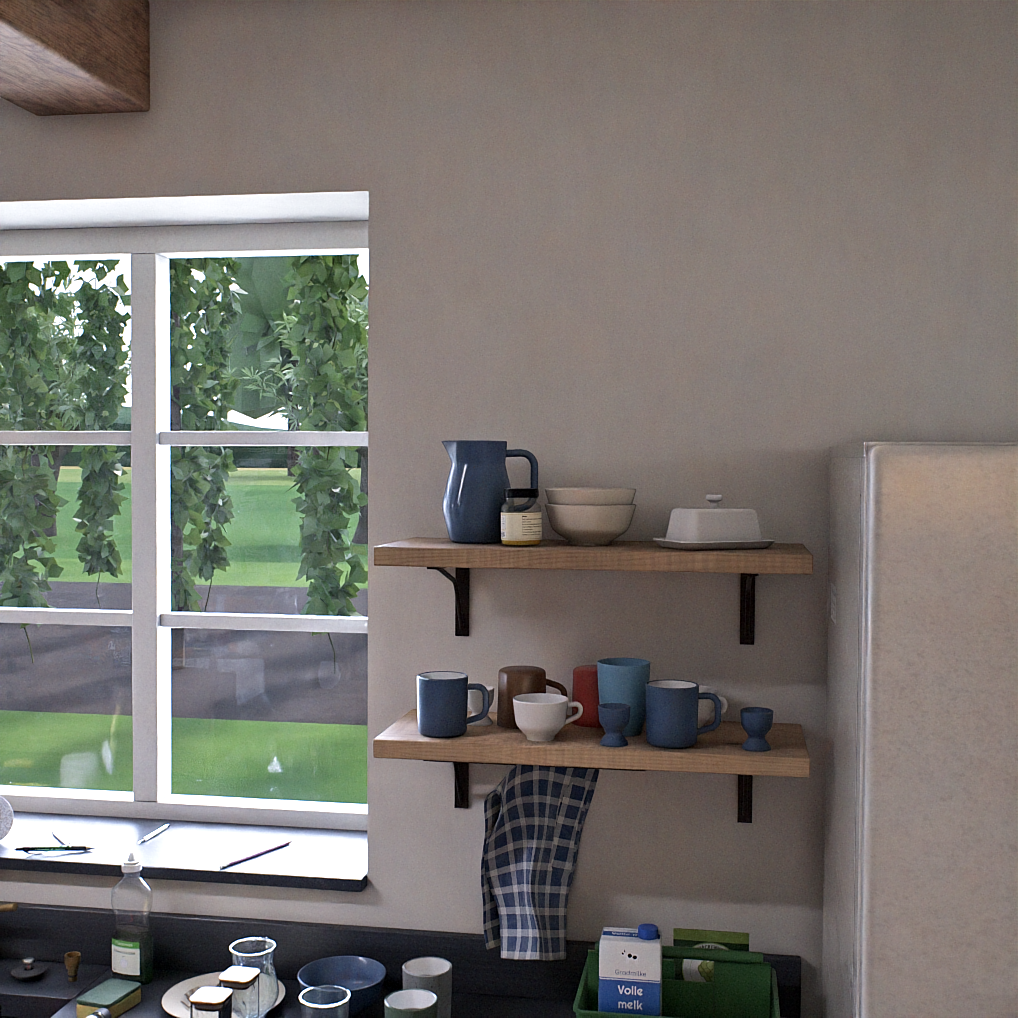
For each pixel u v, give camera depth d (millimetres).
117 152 2290
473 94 2180
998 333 2052
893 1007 1489
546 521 2184
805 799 2128
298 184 2237
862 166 2078
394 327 2217
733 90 2108
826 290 2094
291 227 2511
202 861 2324
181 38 2263
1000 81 2039
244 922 2279
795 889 2135
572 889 2198
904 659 1474
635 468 2156
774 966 2126
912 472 1465
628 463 2158
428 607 2224
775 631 2127
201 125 2262
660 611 2157
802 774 1881
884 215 2075
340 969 2205
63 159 2308
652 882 2175
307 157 2232
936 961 1479
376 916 2258
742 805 2139
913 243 2069
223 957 2287
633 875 2180
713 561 1892
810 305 2099
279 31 2233
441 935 2220
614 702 2004
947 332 2065
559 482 2178
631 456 2156
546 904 2134
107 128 2292
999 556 1453
